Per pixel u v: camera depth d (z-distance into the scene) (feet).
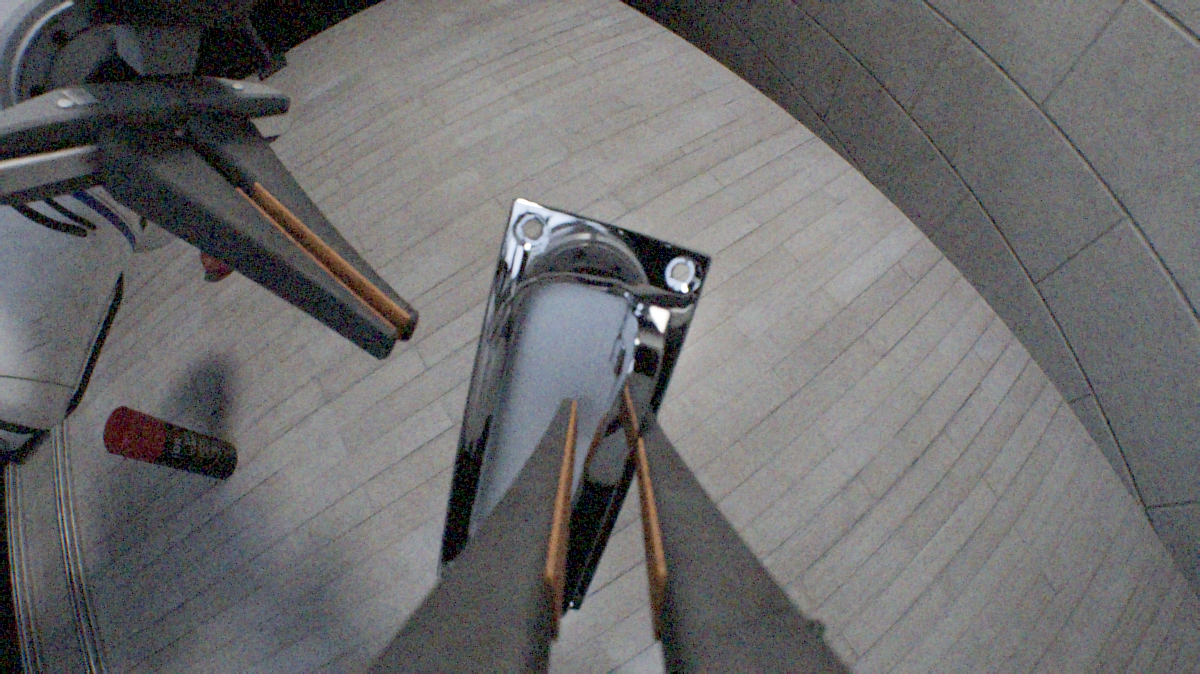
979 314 1.431
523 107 1.927
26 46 0.285
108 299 0.704
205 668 1.065
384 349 0.443
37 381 0.521
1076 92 1.304
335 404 1.425
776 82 3.627
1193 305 1.062
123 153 0.333
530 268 0.440
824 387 1.367
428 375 1.450
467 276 1.587
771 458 1.294
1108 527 1.068
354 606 1.169
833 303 1.478
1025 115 1.604
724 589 0.208
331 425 1.397
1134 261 1.283
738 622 0.186
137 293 1.695
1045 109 1.486
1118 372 1.462
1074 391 1.736
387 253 1.650
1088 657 0.910
